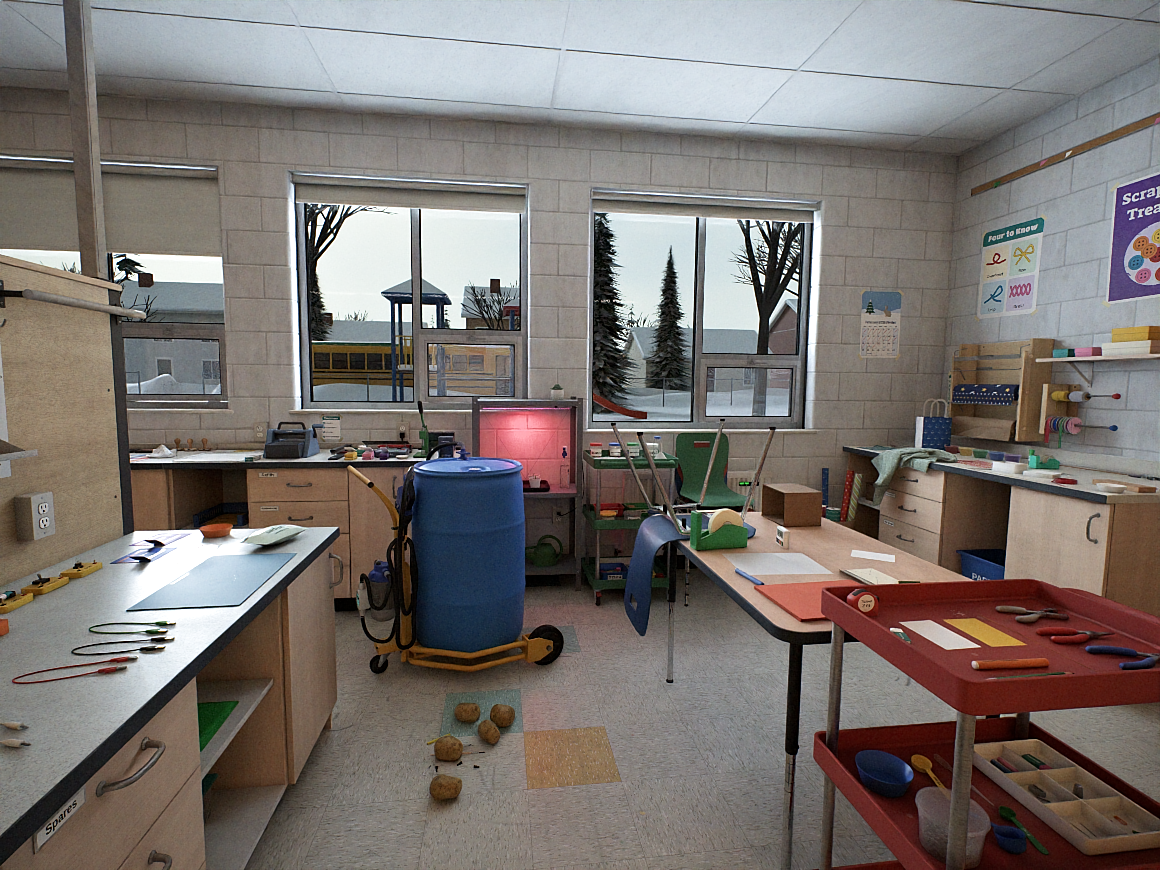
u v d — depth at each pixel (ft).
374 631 9.768
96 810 2.827
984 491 10.637
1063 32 8.620
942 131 12.006
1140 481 8.790
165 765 3.413
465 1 8.056
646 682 8.193
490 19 8.450
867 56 9.301
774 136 12.332
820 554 6.396
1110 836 3.401
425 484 8.202
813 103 10.871
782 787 6.084
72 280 5.615
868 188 13.017
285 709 5.516
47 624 4.071
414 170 11.691
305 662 5.892
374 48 9.219
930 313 13.503
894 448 12.752
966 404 12.717
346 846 5.255
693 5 8.091
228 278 11.411
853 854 5.225
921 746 4.417
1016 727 4.471
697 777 6.225
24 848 2.397
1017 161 11.735
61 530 5.466
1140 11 8.122
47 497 5.127
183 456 10.502
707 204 12.709
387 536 10.369
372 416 12.024
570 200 12.159
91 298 5.876
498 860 5.118
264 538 5.889
